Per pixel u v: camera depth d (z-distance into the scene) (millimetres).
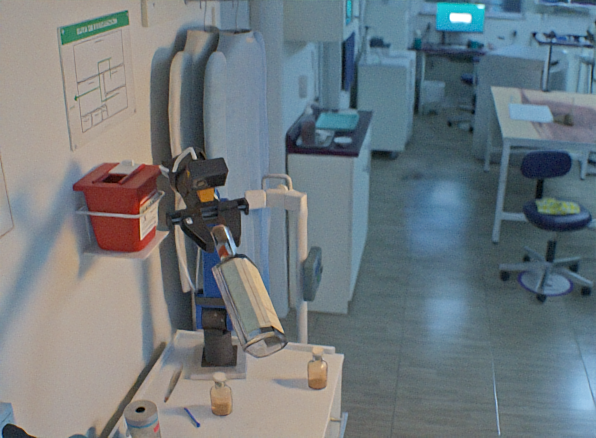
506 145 3993
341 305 3483
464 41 7472
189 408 1503
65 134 1213
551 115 4458
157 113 1643
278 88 2972
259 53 1866
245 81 1735
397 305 3572
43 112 1130
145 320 1660
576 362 3040
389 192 5141
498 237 4244
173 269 1837
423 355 3137
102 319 1420
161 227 1729
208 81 1542
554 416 2685
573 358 3071
